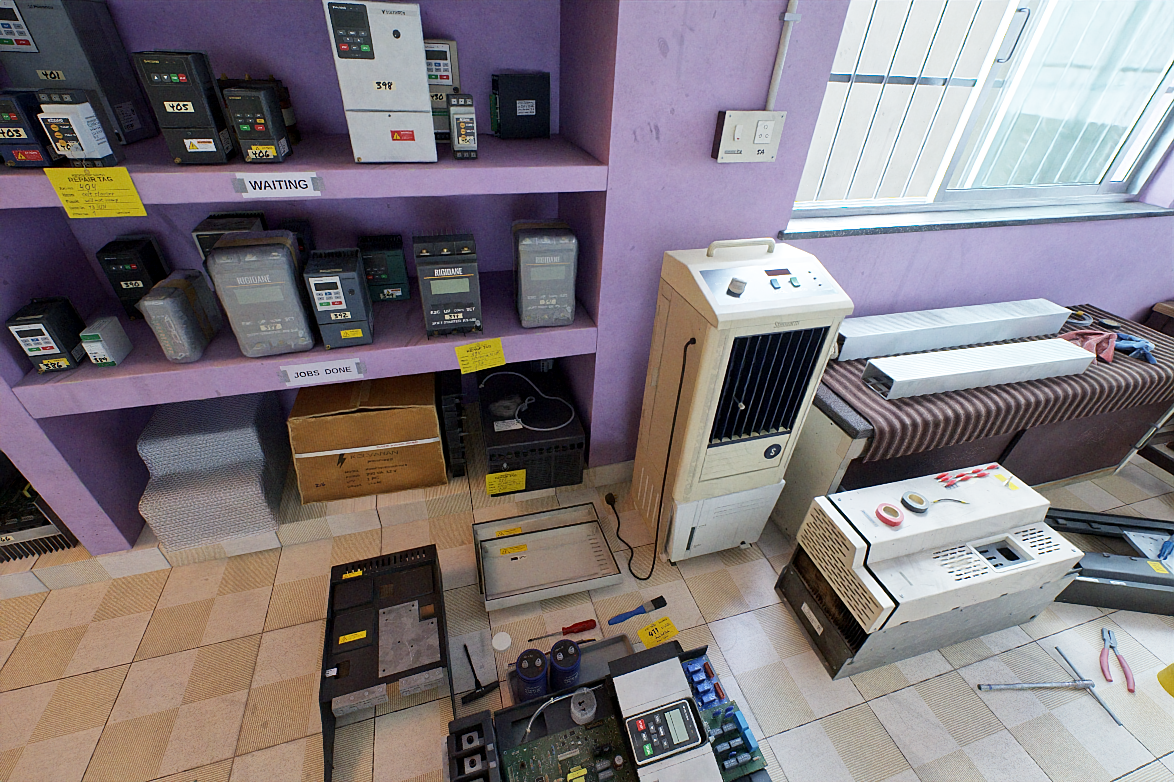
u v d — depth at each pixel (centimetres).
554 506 179.7
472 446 189.3
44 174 94.2
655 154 124.6
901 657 137.7
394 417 151.4
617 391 165.6
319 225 156.8
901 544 123.9
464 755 95.4
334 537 164.8
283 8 126.5
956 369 146.8
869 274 168.2
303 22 129.0
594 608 148.1
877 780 115.9
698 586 155.6
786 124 130.0
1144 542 166.8
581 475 172.4
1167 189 192.5
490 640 138.9
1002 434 165.1
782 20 114.4
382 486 165.8
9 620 137.8
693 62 115.1
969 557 137.4
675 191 131.7
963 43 151.9
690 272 114.5
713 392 117.3
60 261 133.6
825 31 119.6
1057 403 152.9
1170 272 218.6
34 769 110.9
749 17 113.2
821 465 149.3
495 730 106.4
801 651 140.1
